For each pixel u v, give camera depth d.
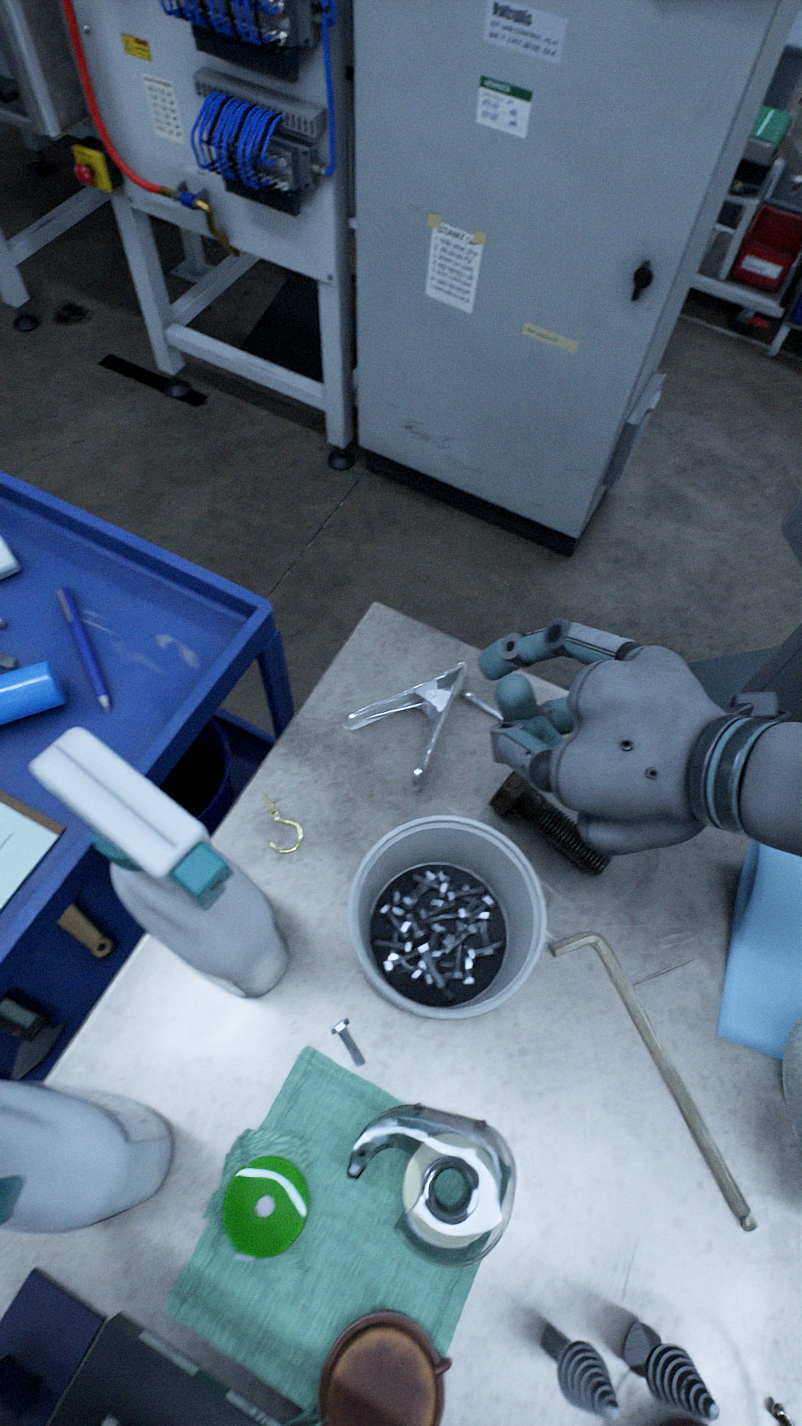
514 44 1.054
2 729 0.635
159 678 0.669
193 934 0.377
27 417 1.964
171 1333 0.409
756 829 0.335
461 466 1.742
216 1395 0.291
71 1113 0.352
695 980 0.517
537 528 1.828
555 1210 0.448
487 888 0.533
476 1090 0.475
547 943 0.522
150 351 2.119
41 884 0.576
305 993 0.496
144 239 1.681
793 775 0.319
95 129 1.491
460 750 0.589
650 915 0.536
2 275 1.982
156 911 0.363
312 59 1.191
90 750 0.283
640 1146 0.467
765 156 2.007
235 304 2.244
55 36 1.346
